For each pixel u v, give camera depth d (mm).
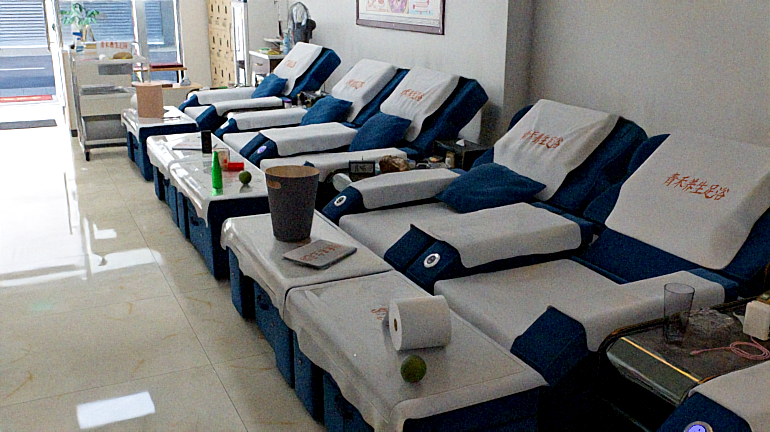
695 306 2344
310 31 7165
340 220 3507
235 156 4768
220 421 2679
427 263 2830
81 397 2831
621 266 2830
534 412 2135
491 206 3340
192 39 10137
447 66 5360
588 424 2242
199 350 3197
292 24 7261
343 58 7048
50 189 5683
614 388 2226
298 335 2552
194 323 3451
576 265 2904
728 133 3283
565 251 3000
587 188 3263
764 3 3050
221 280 3953
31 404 2783
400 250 3012
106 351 3186
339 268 2893
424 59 5650
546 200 3389
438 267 2783
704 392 1805
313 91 6215
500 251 2837
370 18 6390
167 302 3677
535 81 4466
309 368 2618
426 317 2182
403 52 5942
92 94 6516
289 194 3097
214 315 3535
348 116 5320
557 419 2264
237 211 3886
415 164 4227
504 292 2650
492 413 2058
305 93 6126
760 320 2128
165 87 7889
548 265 2908
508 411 2083
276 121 5564
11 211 5132
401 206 3664
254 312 3470
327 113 5283
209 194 3900
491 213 3157
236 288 3485
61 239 4575
